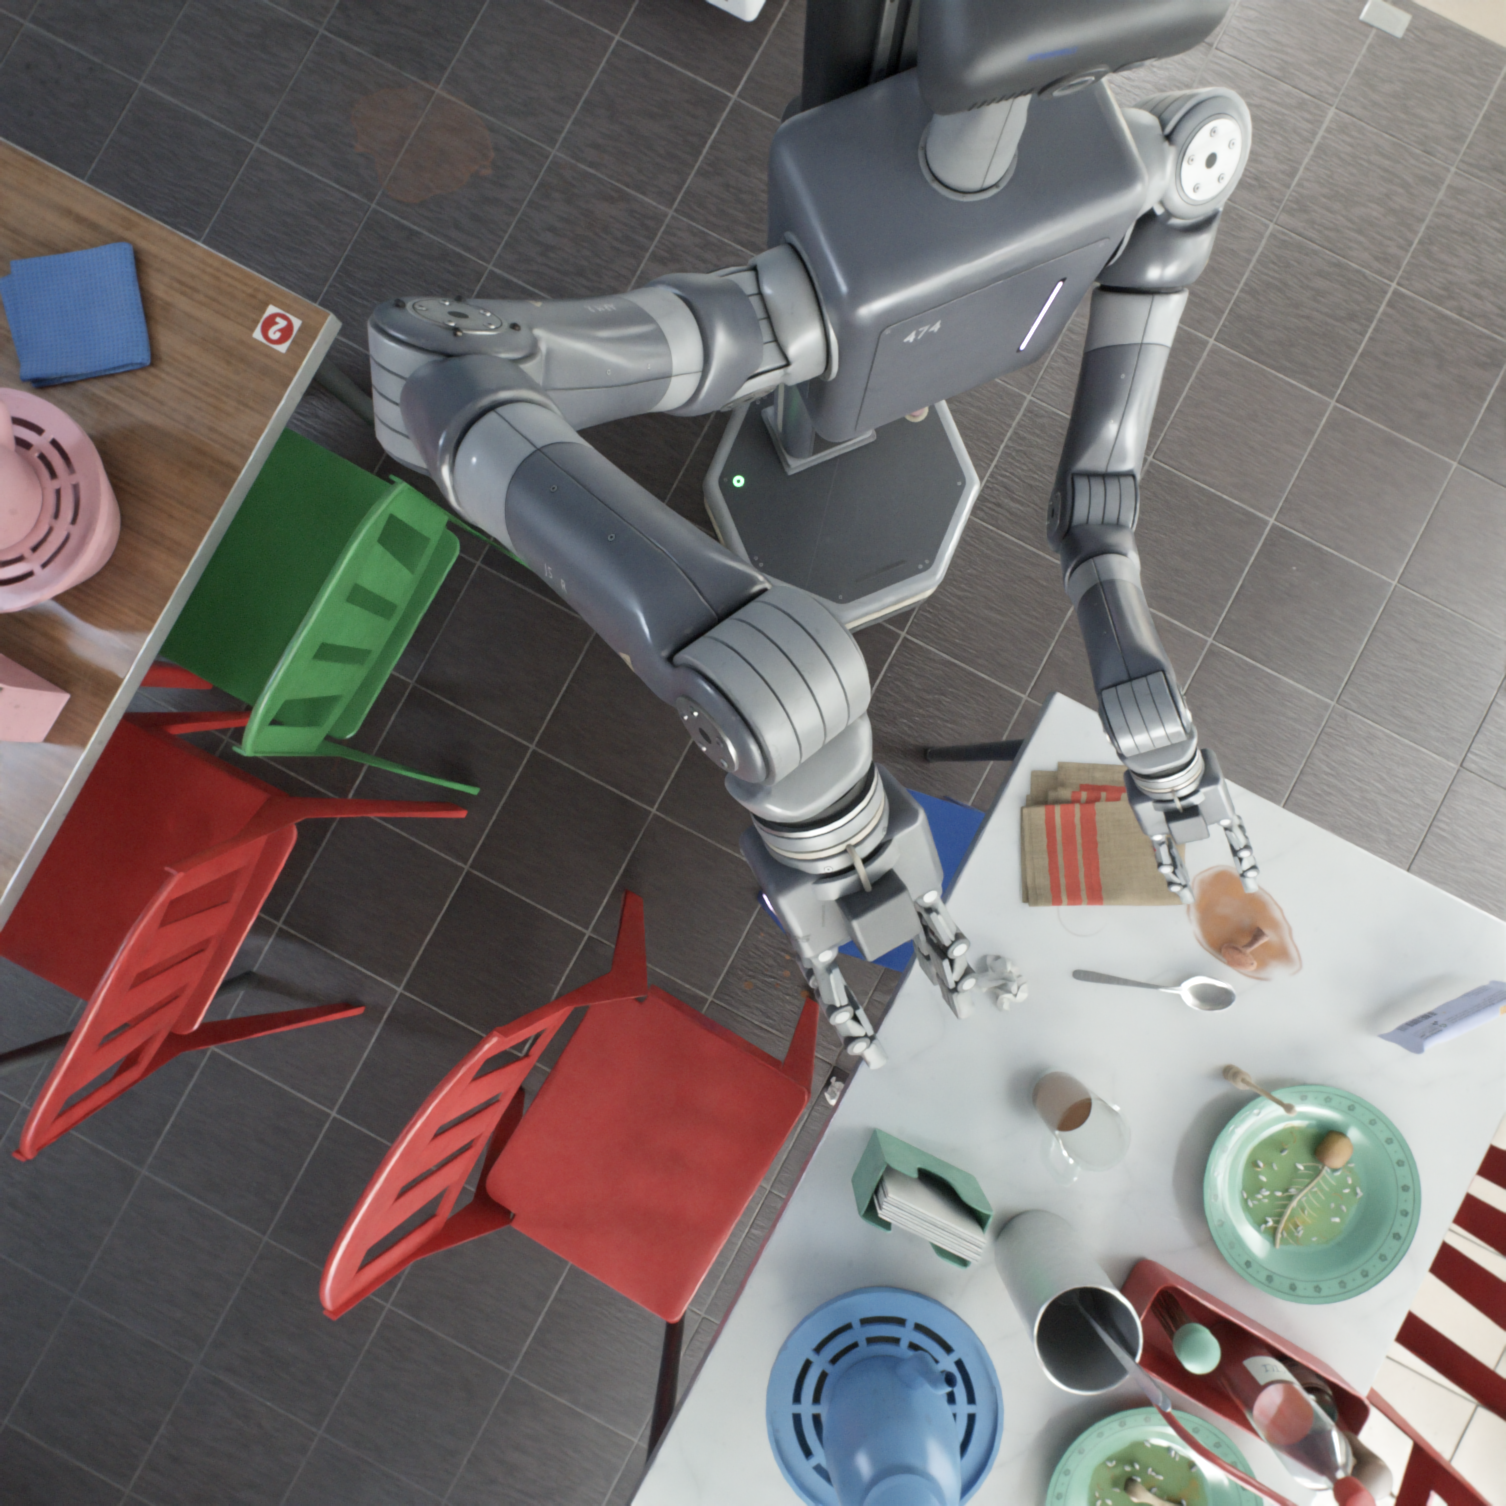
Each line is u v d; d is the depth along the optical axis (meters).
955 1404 0.822
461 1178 1.082
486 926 1.663
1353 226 1.727
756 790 0.334
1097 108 0.636
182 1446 1.617
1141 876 0.913
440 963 1.660
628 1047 1.222
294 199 1.730
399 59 1.743
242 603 1.252
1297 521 1.699
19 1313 1.625
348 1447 1.614
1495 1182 1.041
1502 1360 1.625
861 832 0.347
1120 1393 0.896
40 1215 1.638
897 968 1.214
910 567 1.433
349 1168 1.641
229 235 1.727
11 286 0.942
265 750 0.960
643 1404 1.621
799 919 0.367
